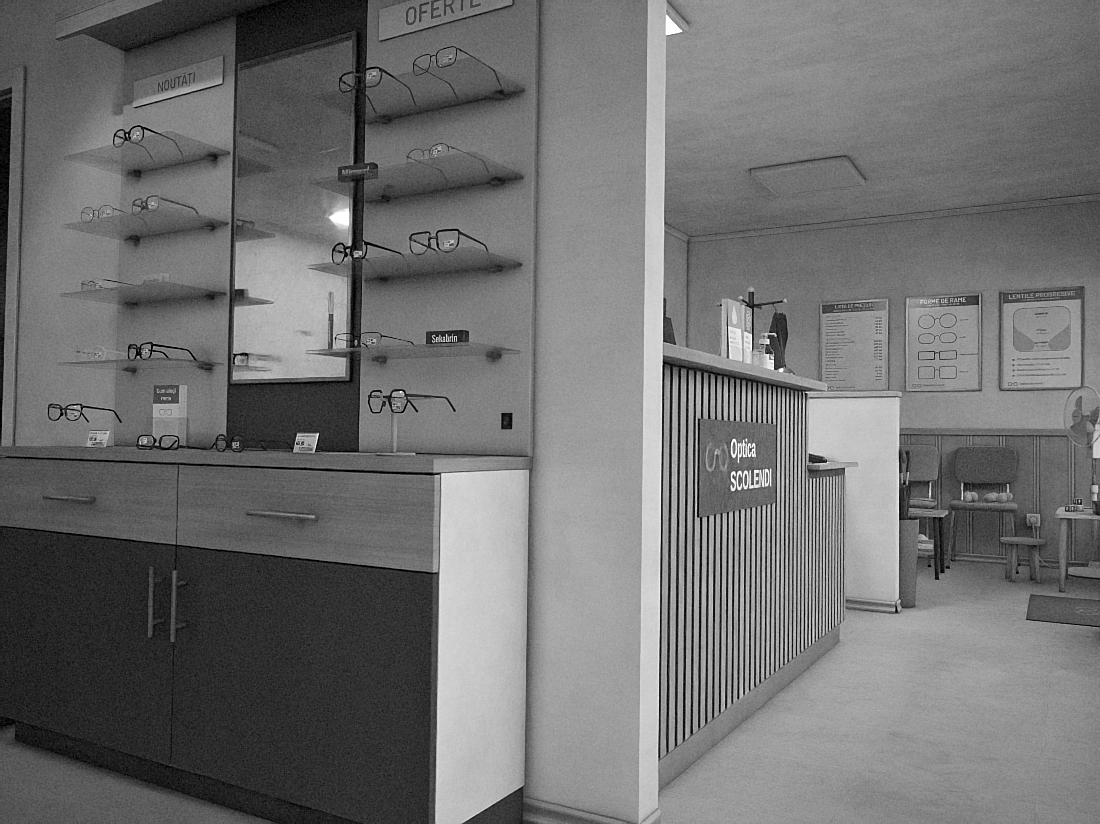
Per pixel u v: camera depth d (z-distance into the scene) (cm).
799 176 587.6
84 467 229.1
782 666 306.0
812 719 281.2
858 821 205.9
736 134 518.7
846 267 717.5
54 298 299.8
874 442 465.7
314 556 188.4
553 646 200.4
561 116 203.6
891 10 367.5
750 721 278.3
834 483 372.5
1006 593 524.8
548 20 206.1
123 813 204.6
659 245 198.8
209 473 205.5
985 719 283.7
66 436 294.1
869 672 339.7
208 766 202.7
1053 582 569.6
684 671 230.6
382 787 177.4
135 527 218.2
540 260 205.2
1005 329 658.6
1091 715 289.5
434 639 173.2
